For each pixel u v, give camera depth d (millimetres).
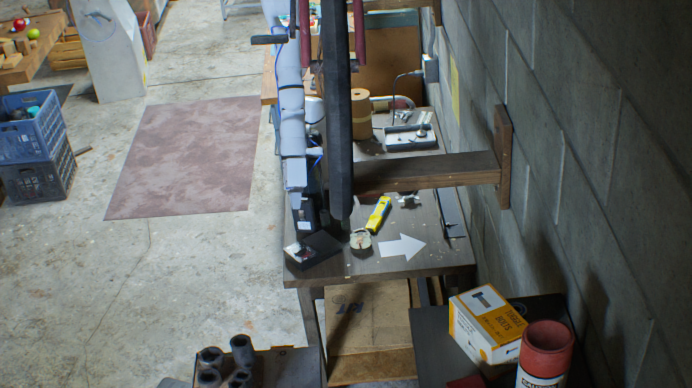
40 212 4003
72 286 3492
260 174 4107
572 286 1189
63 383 2998
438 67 2701
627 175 881
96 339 3198
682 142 707
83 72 5382
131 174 4216
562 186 1196
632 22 796
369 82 3202
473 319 1115
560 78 1133
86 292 3451
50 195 4051
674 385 772
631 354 916
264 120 4562
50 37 3834
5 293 3482
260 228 3733
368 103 2770
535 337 928
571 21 1038
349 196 1321
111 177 4216
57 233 3837
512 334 1083
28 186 4002
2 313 3368
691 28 647
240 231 3728
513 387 1105
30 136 3879
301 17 1462
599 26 911
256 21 5797
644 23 761
